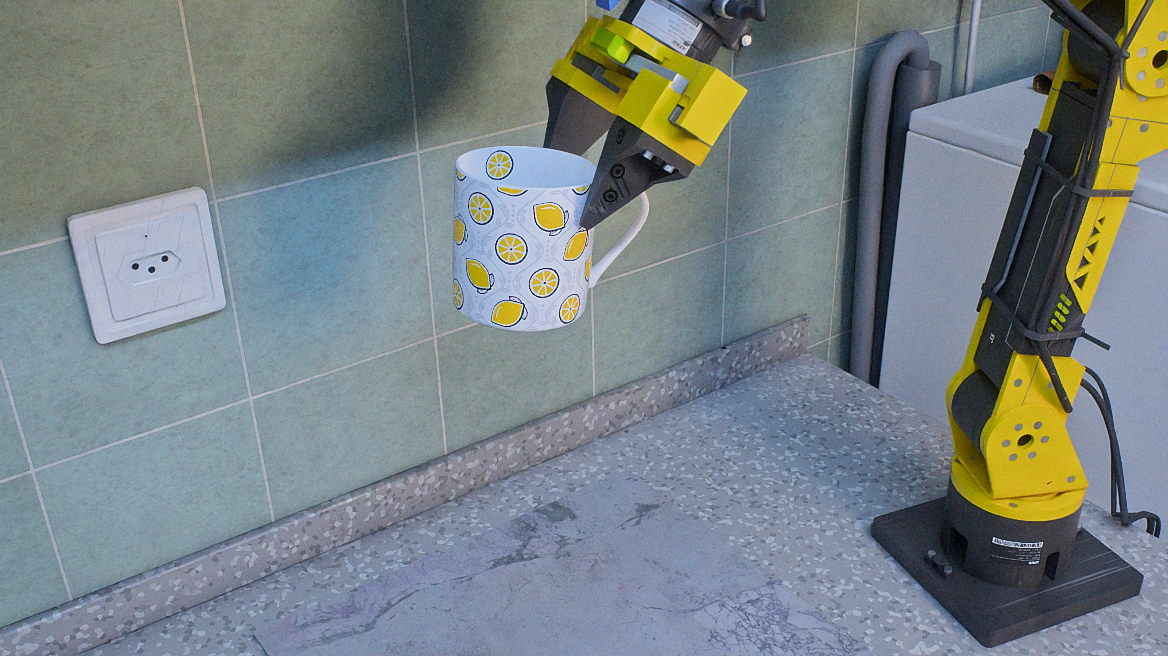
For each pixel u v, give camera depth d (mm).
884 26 1071
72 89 678
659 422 1066
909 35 1046
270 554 878
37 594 786
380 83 794
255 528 871
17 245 693
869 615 832
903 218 1104
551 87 702
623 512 941
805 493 964
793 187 1080
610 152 604
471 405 950
